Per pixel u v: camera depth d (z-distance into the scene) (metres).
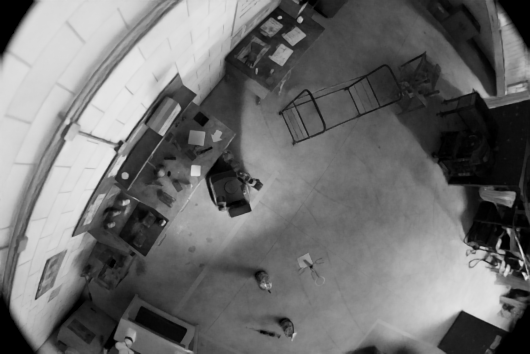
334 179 4.014
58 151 1.062
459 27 4.247
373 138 4.150
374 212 4.155
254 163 3.789
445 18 4.415
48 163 1.010
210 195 3.677
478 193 4.770
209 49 2.304
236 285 3.739
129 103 1.612
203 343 3.631
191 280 3.617
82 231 2.039
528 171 2.786
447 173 4.198
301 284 3.924
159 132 2.093
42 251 1.365
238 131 3.747
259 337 3.802
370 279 4.162
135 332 2.630
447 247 4.548
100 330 2.811
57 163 1.131
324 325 4.010
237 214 2.606
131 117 1.797
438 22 4.622
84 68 0.900
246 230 3.769
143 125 2.083
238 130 3.747
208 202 3.671
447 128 4.528
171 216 2.717
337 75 4.036
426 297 4.465
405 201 4.283
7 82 0.476
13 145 0.676
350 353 4.131
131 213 2.631
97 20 0.751
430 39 4.517
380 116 4.183
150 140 2.257
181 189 2.680
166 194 2.698
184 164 2.744
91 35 0.789
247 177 2.611
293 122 3.894
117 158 1.972
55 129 0.954
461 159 3.618
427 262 4.430
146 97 1.815
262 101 3.809
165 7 1.118
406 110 3.973
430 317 4.530
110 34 0.906
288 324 3.656
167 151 2.709
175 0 1.130
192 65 2.229
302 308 3.932
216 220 3.691
